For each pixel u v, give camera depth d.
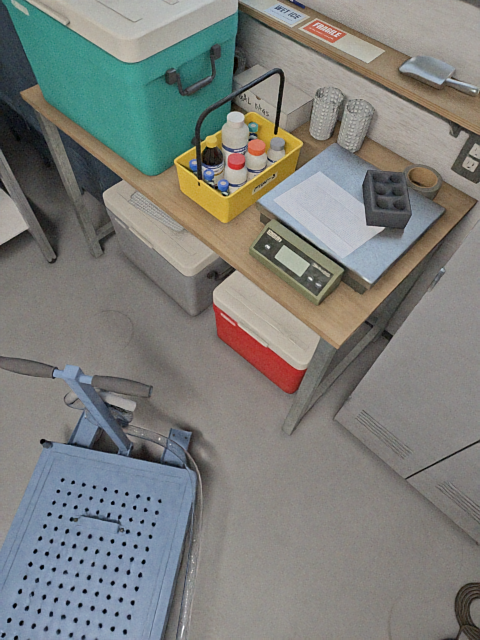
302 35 1.150
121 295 2.000
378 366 1.223
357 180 1.135
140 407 1.736
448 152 1.207
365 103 1.233
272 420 1.727
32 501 1.382
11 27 1.635
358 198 1.101
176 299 1.944
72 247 2.131
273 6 1.217
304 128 1.364
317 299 0.993
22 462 1.615
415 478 1.492
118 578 1.288
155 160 1.187
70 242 2.147
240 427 1.708
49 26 1.059
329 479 1.620
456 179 1.239
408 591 1.449
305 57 1.340
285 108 1.290
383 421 1.401
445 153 1.214
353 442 1.693
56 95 1.299
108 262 2.093
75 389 0.994
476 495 1.281
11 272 2.045
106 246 2.141
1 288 1.998
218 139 1.200
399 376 1.181
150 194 1.198
